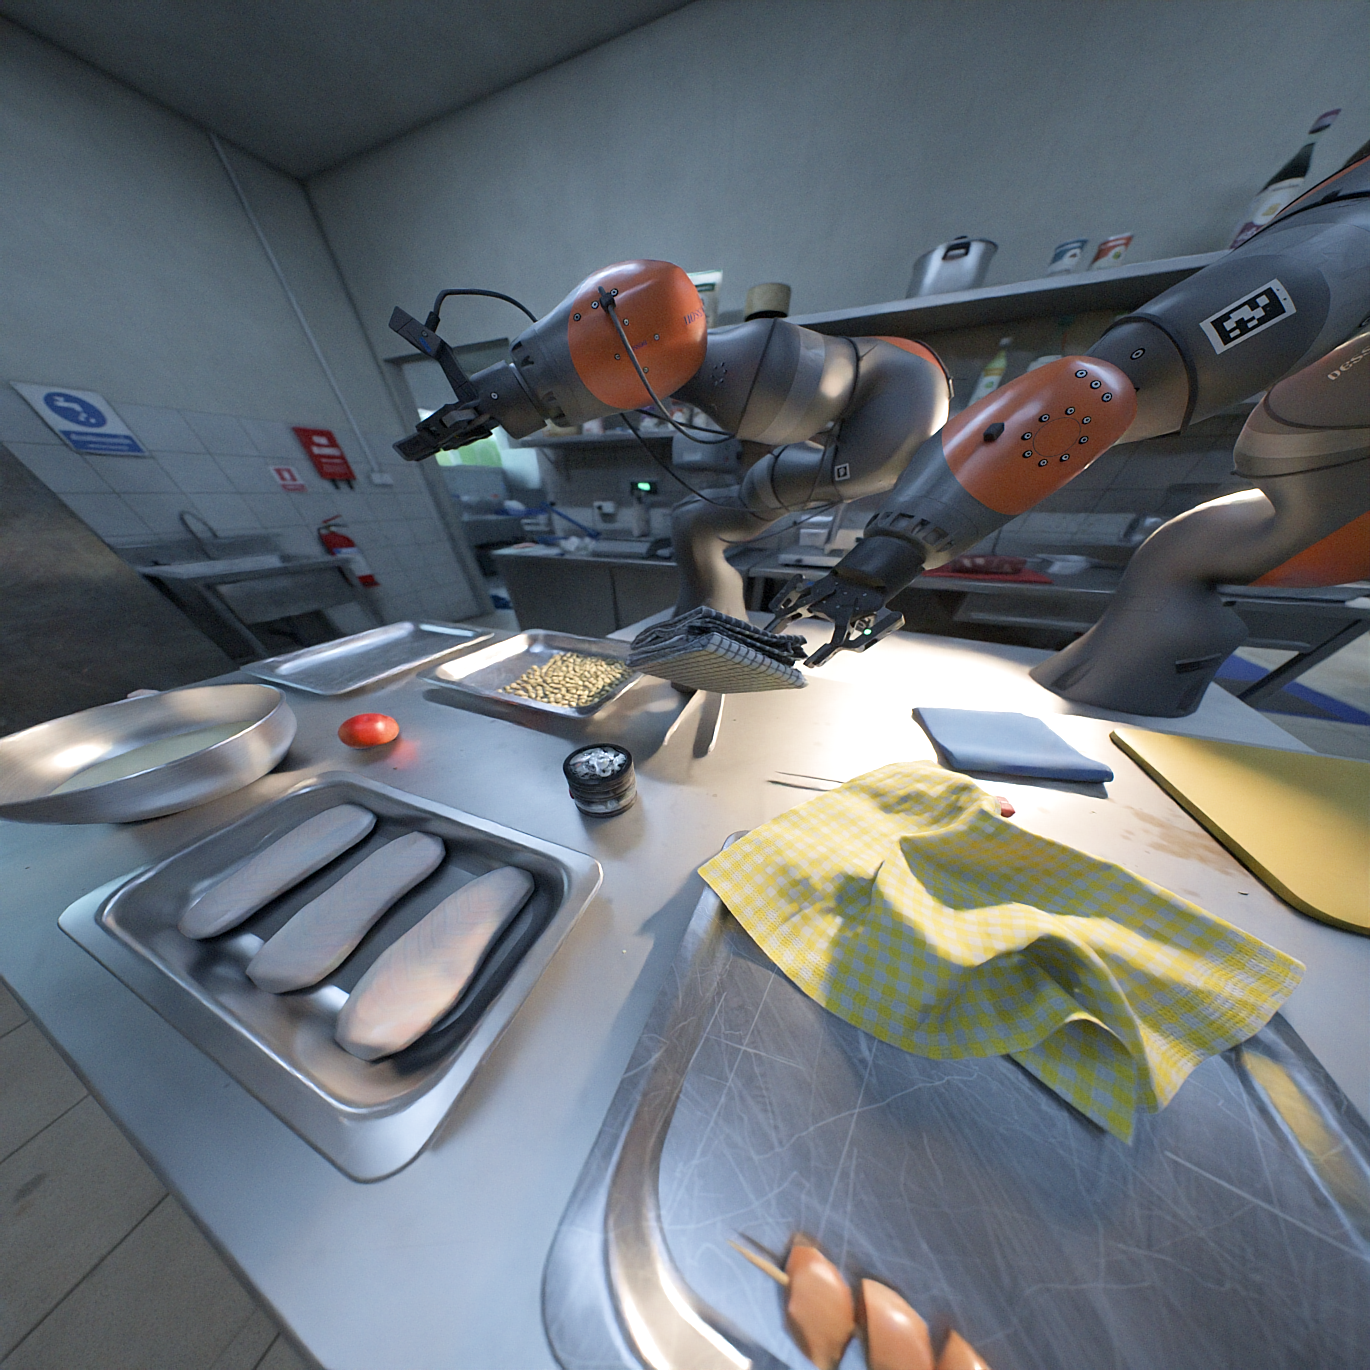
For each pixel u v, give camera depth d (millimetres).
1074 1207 160
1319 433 393
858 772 411
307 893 287
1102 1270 147
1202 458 1324
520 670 650
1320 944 254
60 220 1299
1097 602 1209
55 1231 549
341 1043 200
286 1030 198
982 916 246
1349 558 463
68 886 294
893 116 1117
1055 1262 149
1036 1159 172
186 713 444
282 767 422
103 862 313
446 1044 206
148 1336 480
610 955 249
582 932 262
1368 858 302
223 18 1148
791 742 461
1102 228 1113
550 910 269
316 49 1228
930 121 1102
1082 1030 203
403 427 2396
